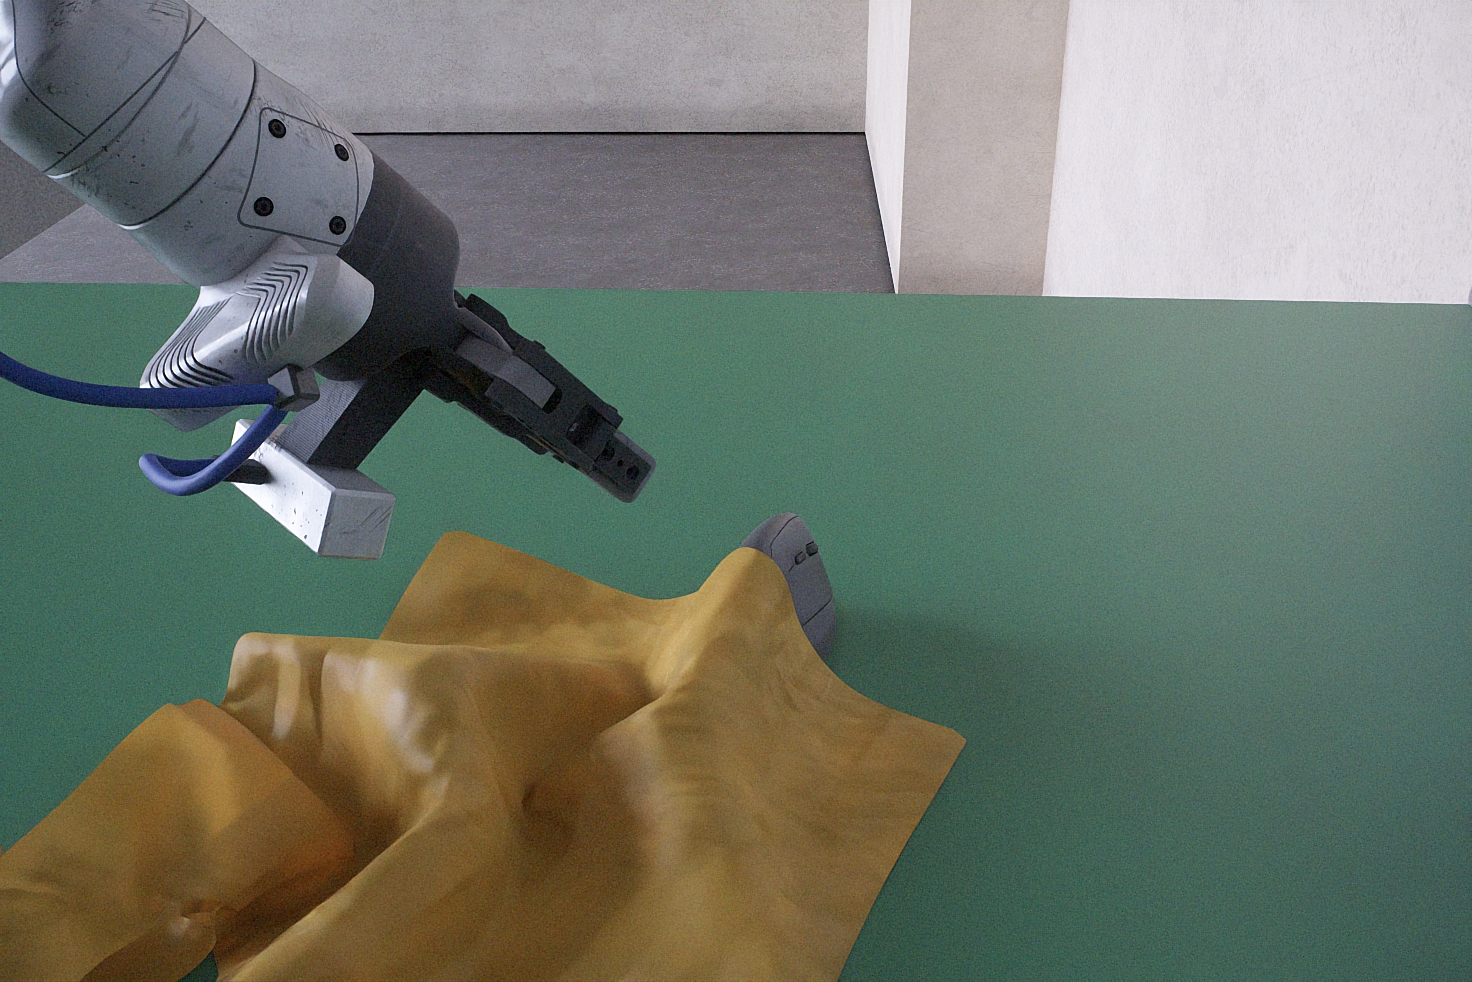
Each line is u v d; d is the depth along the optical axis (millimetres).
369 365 506
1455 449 923
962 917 557
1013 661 713
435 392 535
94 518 854
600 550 815
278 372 449
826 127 5544
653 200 4770
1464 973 528
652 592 774
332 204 469
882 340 1099
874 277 4061
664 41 5417
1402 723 664
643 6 5361
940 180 3674
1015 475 894
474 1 5374
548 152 5353
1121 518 844
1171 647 723
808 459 917
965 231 3733
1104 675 702
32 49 411
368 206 480
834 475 896
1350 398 996
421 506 864
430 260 501
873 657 717
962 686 695
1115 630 737
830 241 4360
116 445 944
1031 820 607
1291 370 1041
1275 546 813
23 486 892
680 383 1028
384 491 511
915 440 941
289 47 5475
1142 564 796
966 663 712
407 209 496
